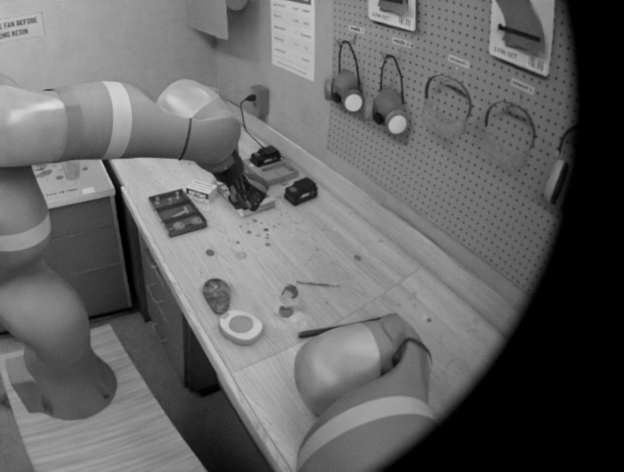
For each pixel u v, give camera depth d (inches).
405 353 10.92
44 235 26.21
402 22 36.60
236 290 41.61
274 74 69.20
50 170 73.26
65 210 65.79
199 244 50.35
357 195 49.96
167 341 61.77
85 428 29.28
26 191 25.67
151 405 31.74
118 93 26.75
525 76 22.14
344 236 46.42
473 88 29.06
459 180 31.86
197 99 29.82
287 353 31.77
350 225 48.17
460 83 29.34
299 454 8.70
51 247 67.39
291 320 35.75
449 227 33.21
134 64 86.19
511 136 24.50
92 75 84.46
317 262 43.18
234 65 83.43
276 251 46.64
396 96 39.05
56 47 80.60
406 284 35.41
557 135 18.58
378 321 14.84
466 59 29.45
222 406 54.99
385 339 13.25
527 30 19.89
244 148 73.51
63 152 23.82
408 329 12.70
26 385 30.11
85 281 71.81
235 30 79.89
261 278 42.70
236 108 83.69
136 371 36.25
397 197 43.23
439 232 35.68
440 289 32.54
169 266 47.11
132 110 26.54
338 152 53.63
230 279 43.47
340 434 7.60
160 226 55.00
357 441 6.78
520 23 20.54
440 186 34.78
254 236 50.17
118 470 24.29
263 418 25.22
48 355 26.73
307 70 59.32
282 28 63.65
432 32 33.46
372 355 12.75
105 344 40.29
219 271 45.05
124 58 85.19
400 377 9.33
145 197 62.31
